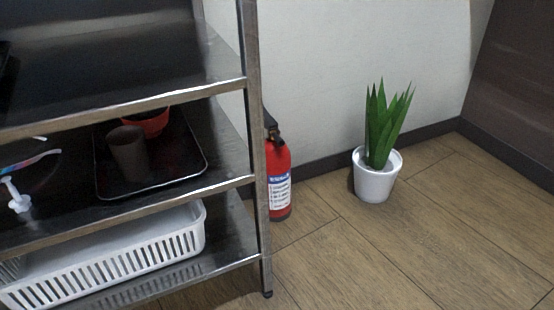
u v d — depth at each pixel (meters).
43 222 0.687
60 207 0.717
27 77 0.674
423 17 1.270
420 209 1.317
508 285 1.071
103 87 0.634
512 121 1.429
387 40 1.258
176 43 0.791
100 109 0.576
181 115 0.952
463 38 1.406
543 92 1.294
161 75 0.666
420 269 1.120
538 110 1.326
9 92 0.628
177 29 0.863
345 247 1.193
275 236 1.236
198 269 0.904
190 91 0.622
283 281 1.099
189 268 0.907
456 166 1.500
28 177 0.792
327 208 1.332
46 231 0.669
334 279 1.100
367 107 1.226
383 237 1.221
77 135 0.917
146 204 0.718
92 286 0.870
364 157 1.350
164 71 0.679
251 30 0.607
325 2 1.086
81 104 0.588
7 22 0.799
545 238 1.202
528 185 1.401
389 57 1.303
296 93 1.219
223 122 0.947
